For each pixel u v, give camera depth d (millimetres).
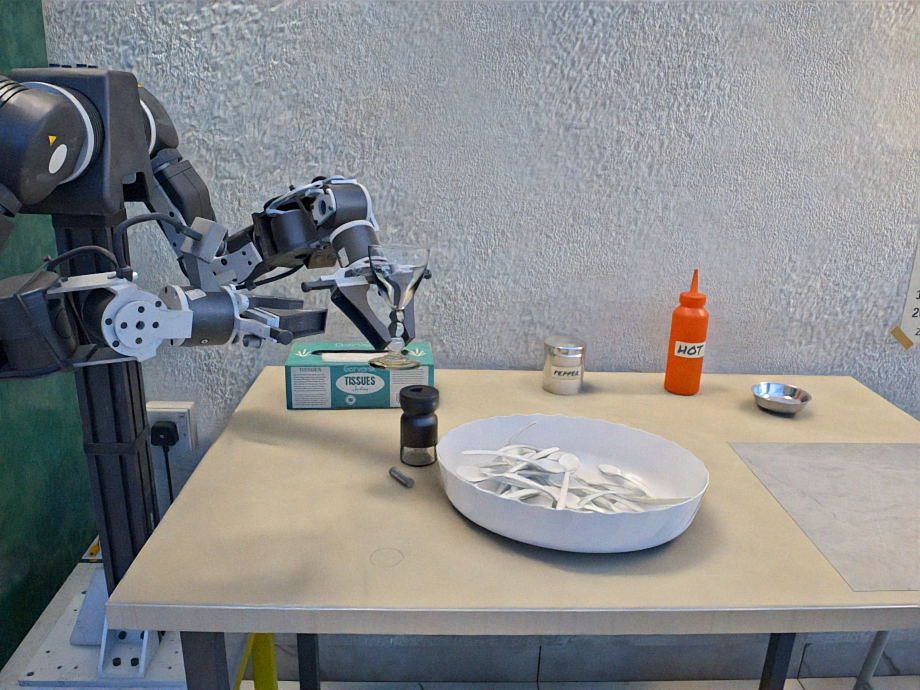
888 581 743
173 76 1197
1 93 633
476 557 772
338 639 1554
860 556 787
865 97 1238
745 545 805
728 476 963
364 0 1170
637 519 746
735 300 1345
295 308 771
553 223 1292
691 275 1328
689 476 868
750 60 1215
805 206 1295
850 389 1292
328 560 758
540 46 1200
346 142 1239
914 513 877
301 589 710
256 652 1227
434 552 779
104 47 1179
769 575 752
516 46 1199
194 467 1418
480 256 1306
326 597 700
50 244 1162
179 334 630
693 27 1197
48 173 675
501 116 1233
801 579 746
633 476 933
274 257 937
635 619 700
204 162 1241
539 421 975
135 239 1278
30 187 658
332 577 731
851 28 1203
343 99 1217
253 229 959
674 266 1322
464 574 743
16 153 627
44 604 1155
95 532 1337
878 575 753
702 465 847
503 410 1158
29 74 752
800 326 1365
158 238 1279
